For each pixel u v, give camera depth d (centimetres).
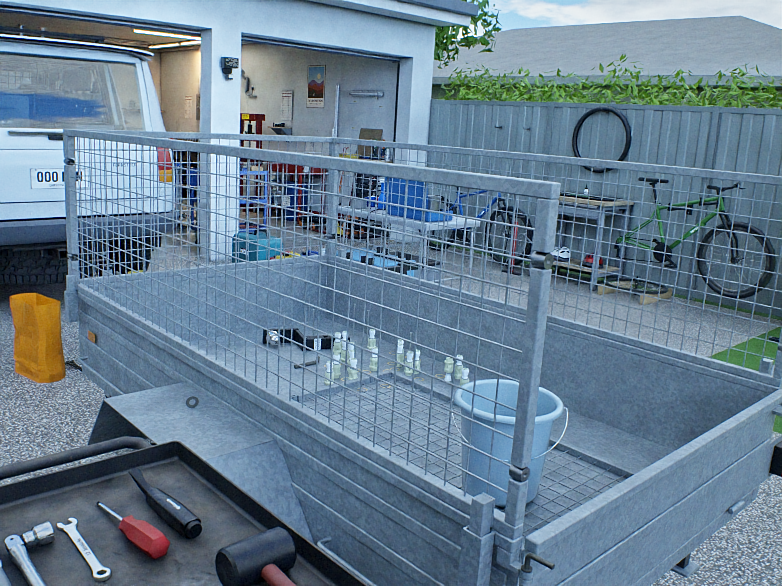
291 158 154.1
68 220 265.0
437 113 885.2
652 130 681.7
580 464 212.8
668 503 160.8
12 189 438.5
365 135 962.5
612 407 244.2
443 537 134.5
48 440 312.7
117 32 1123.8
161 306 298.8
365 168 136.6
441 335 301.6
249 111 1172.8
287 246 833.2
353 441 148.8
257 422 181.0
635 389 236.9
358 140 327.8
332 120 1015.1
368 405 252.0
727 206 636.8
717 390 216.1
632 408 238.5
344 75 985.1
